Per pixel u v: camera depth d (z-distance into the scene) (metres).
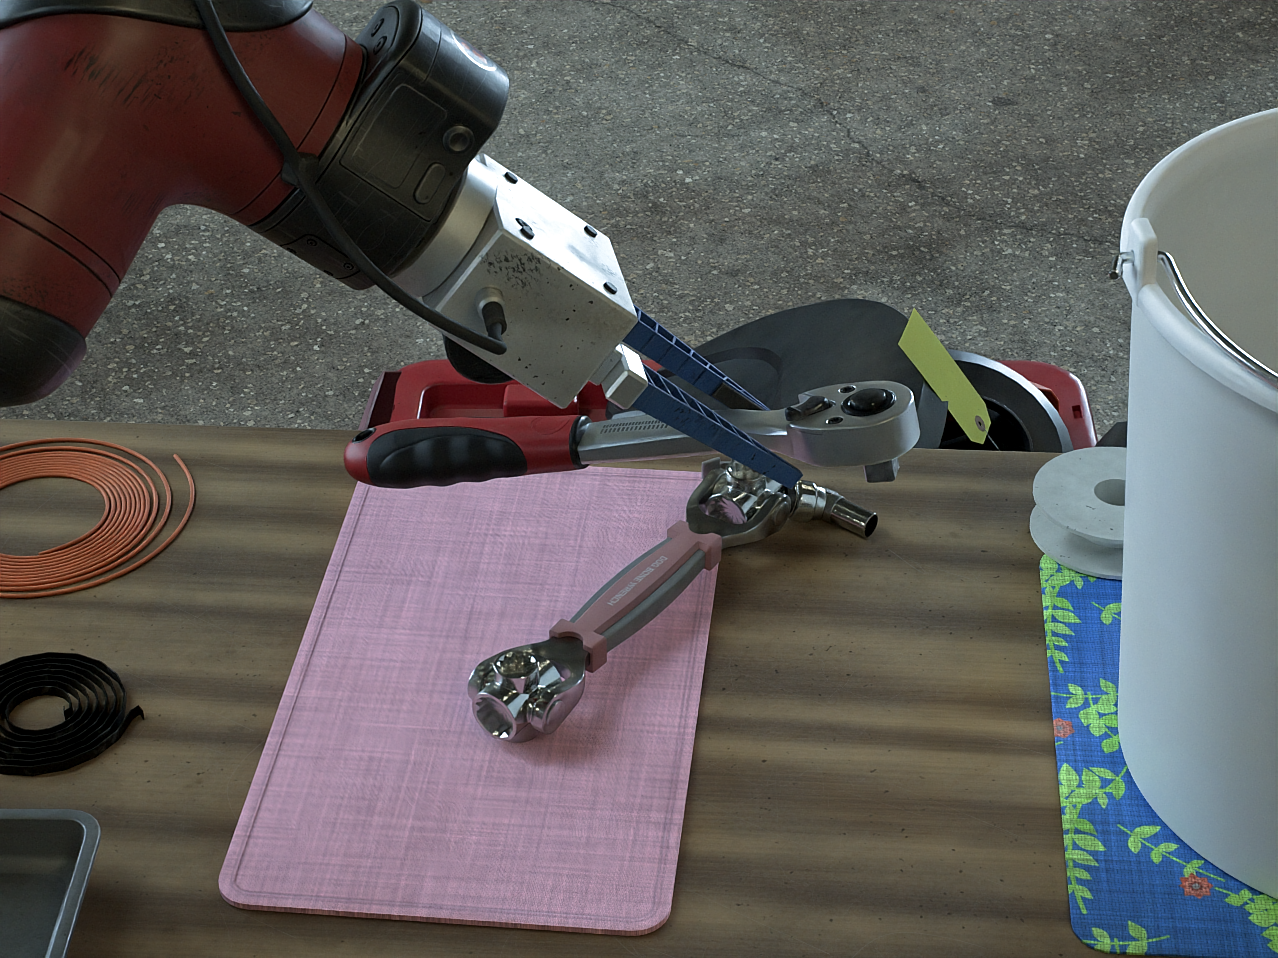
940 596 1.330
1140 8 3.947
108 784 1.215
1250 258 1.204
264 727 1.249
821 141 3.586
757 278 3.268
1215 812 1.134
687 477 1.417
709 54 3.830
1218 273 1.196
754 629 1.308
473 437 1.080
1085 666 1.277
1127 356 3.099
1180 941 1.116
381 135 0.920
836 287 3.247
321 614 1.318
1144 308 1.038
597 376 0.979
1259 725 1.082
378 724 1.243
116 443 1.461
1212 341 1.003
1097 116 3.640
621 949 1.120
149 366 3.110
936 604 1.324
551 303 0.958
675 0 3.996
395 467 1.087
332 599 1.328
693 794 1.204
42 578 1.350
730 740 1.236
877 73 3.767
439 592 1.332
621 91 3.728
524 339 0.964
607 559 1.354
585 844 1.170
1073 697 1.256
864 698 1.261
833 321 2.190
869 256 3.312
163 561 1.365
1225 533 1.043
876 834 1.179
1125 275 1.061
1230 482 1.026
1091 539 1.357
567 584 1.336
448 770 1.214
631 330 1.042
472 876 1.154
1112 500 1.378
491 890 1.146
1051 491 1.360
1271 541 1.022
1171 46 3.831
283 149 0.899
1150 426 1.077
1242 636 1.063
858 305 2.189
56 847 1.160
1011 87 3.722
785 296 3.230
